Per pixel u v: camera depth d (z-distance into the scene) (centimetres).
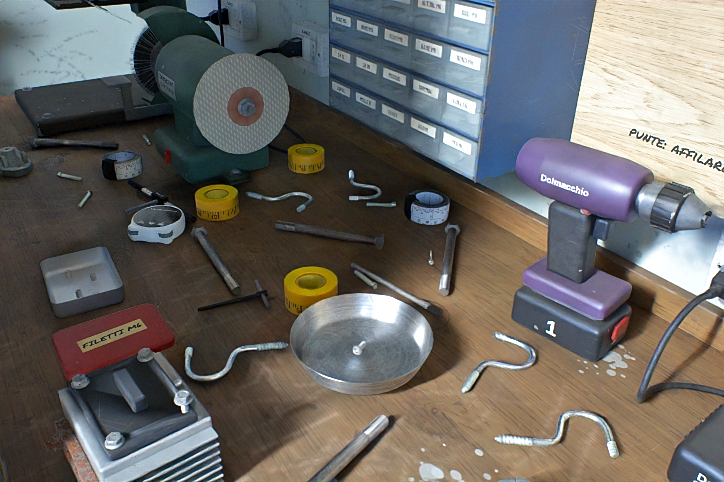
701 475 51.4
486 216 96.9
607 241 82.0
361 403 63.0
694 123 65.4
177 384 54.2
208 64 98.1
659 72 67.0
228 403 62.8
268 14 142.0
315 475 53.1
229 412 61.7
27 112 128.5
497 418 61.6
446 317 75.5
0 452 57.2
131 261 85.1
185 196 102.2
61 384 64.7
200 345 70.3
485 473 55.9
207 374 66.3
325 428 60.2
